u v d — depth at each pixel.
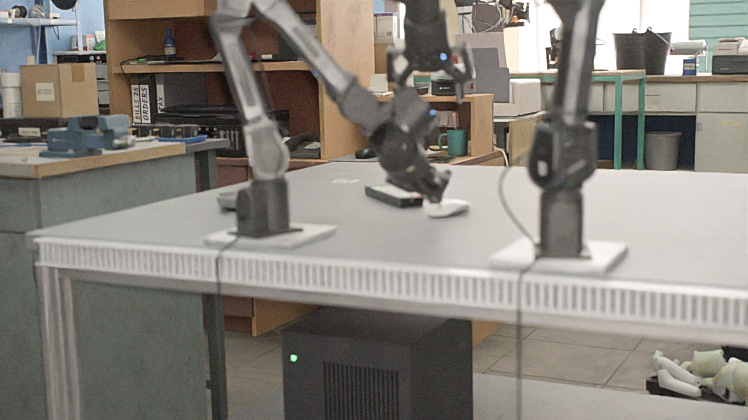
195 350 2.690
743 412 2.296
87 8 5.883
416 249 1.521
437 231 1.668
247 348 3.708
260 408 2.400
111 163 2.322
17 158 2.252
